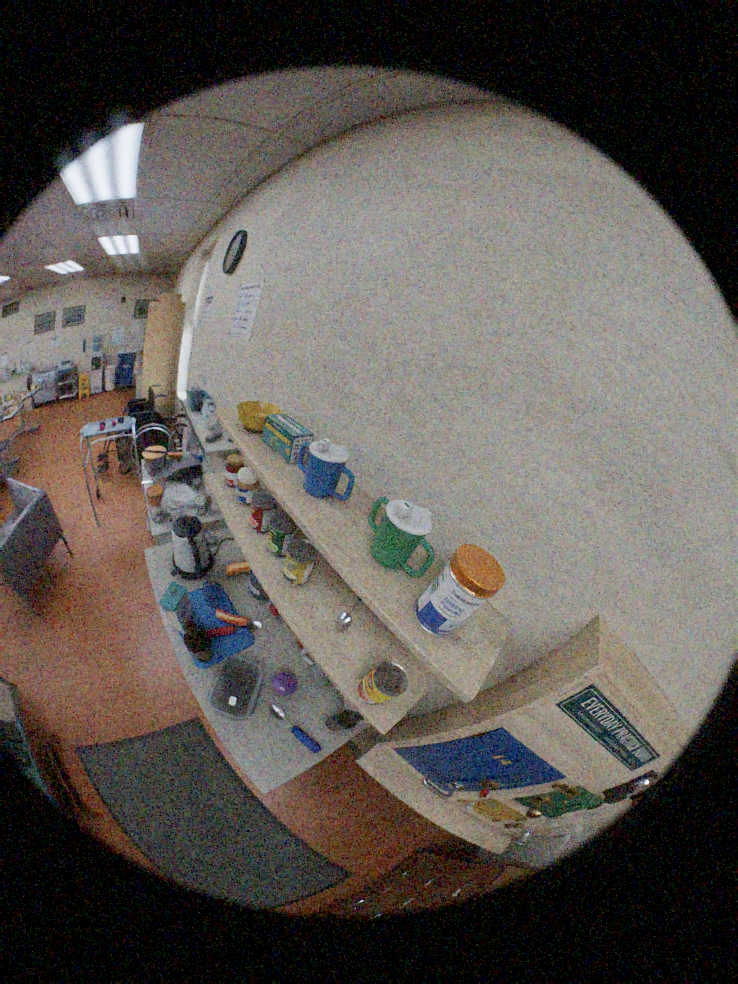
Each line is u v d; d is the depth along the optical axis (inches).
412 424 19.42
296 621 22.24
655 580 6.76
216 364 51.90
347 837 18.53
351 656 20.67
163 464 57.32
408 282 16.14
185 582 33.49
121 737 22.69
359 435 23.75
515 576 15.03
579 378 9.73
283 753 18.60
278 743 19.57
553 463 12.22
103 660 35.67
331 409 25.85
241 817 18.63
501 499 15.28
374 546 17.35
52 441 84.04
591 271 6.13
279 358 31.41
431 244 13.40
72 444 90.32
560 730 7.41
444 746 15.17
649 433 6.84
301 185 20.44
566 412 10.94
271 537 26.43
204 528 49.86
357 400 23.06
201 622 29.50
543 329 10.44
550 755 7.28
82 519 63.75
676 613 4.72
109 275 96.22
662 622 5.62
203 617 30.24
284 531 25.64
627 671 5.85
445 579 12.55
